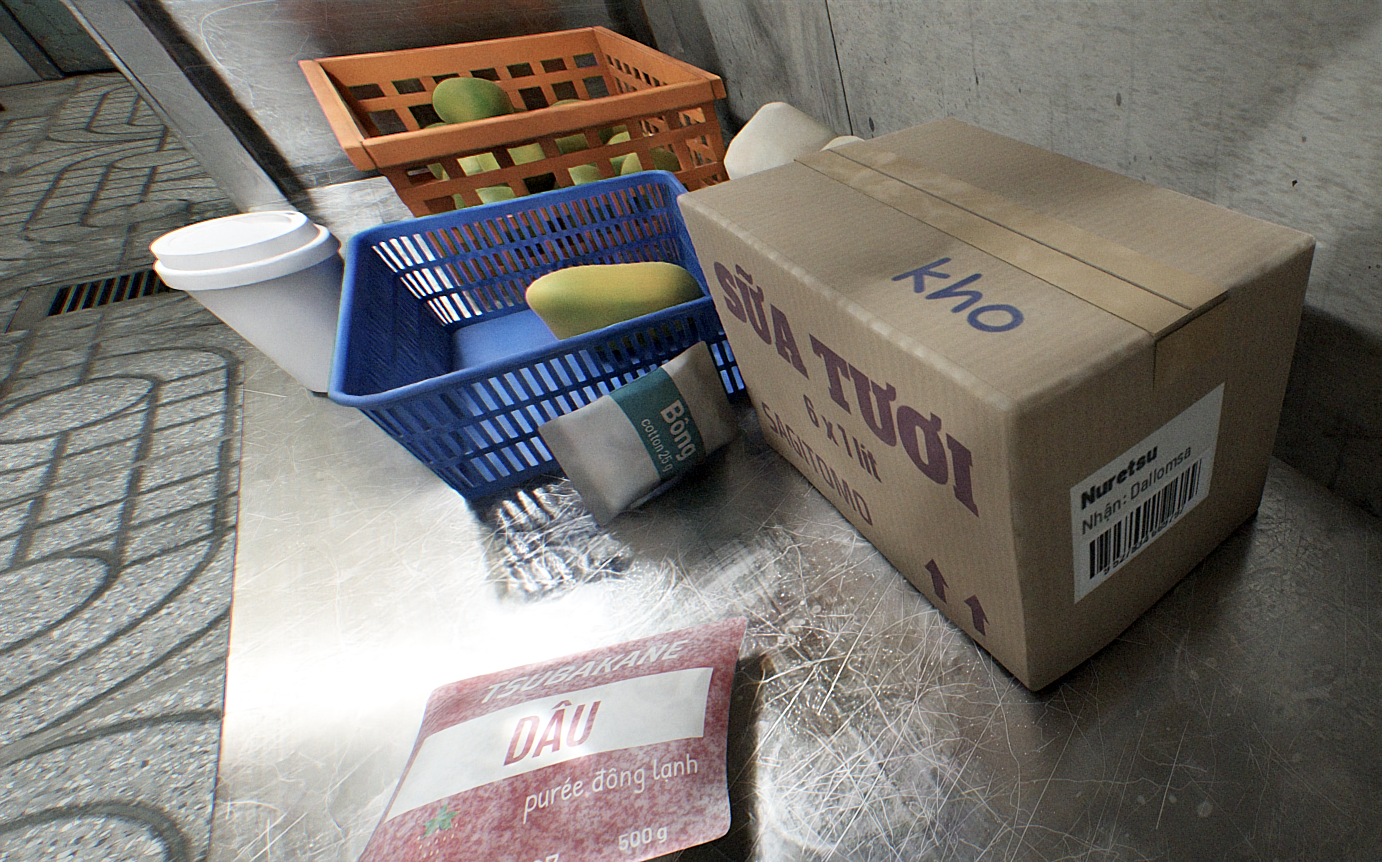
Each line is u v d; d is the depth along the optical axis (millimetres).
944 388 275
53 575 699
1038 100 612
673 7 1227
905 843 313
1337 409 510
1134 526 335
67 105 1958
